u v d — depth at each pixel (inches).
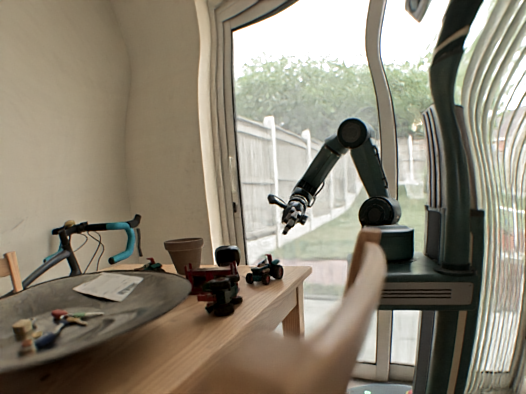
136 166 66.68
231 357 3.52
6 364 10.22
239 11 51.48
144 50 57.22
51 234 52.66
